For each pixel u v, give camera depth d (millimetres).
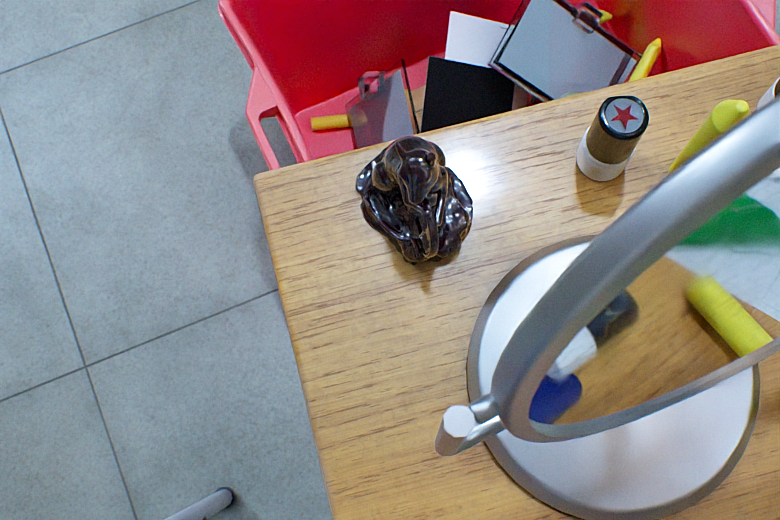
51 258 1262
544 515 447
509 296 462
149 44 1344
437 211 441
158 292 1248
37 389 1216
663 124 498
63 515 1175
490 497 449
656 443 440
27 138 1308
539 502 448
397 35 1245
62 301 1247
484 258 480
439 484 451
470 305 474
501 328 457
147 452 1194
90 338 1233
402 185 437
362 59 1262
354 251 482
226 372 1219
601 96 503
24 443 1198
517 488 450
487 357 454
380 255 481
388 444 456
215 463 1189
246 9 1066
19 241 1269
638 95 503
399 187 456
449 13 1251
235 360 1223
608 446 440
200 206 1279
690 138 496
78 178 1292
